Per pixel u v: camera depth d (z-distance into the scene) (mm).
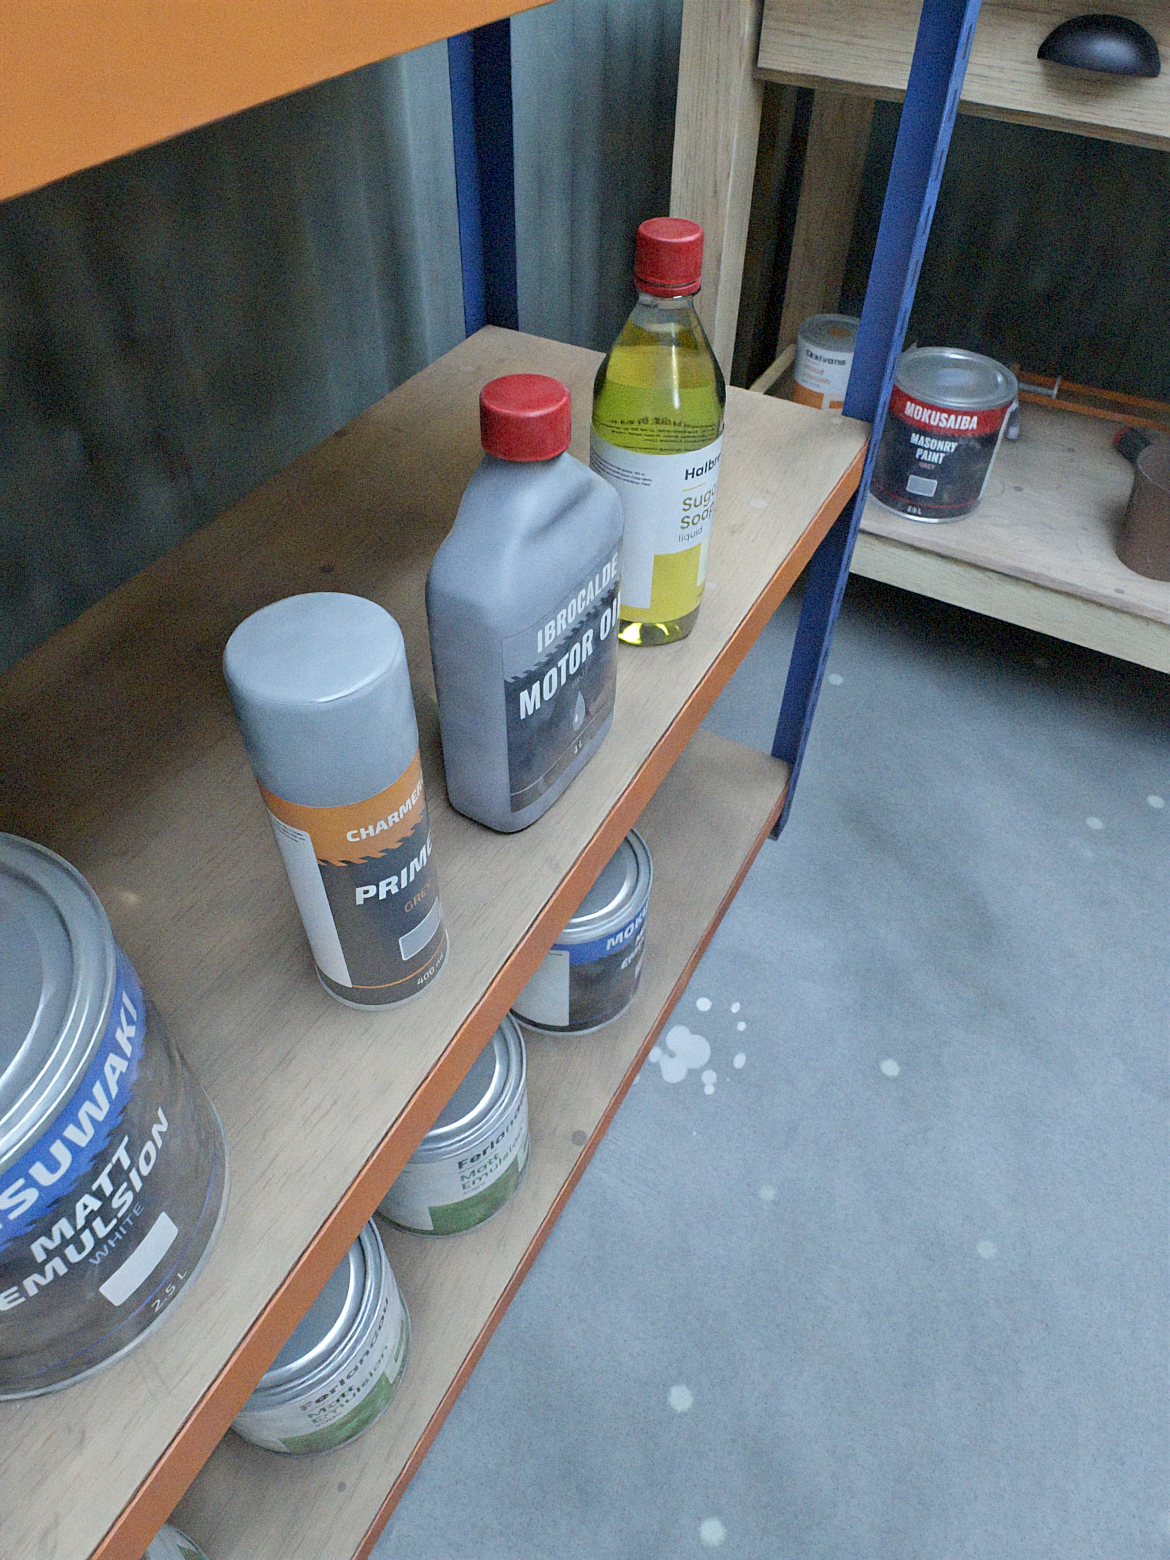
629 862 895
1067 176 1469
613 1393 837
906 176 744
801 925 1157
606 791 587
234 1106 456
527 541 450
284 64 192
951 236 1602
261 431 880
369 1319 644
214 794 581
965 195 1556
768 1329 872
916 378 1201
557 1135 887
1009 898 1186
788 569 756
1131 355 1592
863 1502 786
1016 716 1393
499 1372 847
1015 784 1308
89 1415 372
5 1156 280
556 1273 902
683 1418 825
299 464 819
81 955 324
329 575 720
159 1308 388
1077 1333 870
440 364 940
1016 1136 992
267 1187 432
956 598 1292
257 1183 433
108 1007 315
